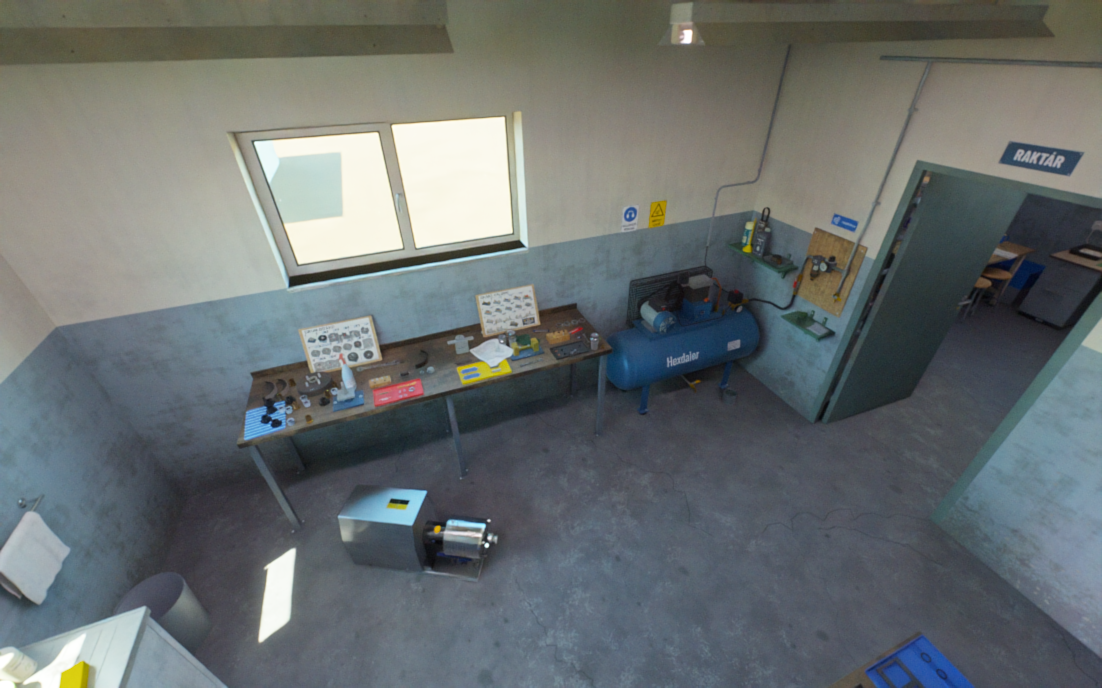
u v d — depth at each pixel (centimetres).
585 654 243.9
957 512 290.8
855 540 296.3
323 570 284.5
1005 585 271.1
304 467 349.0
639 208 347.9
